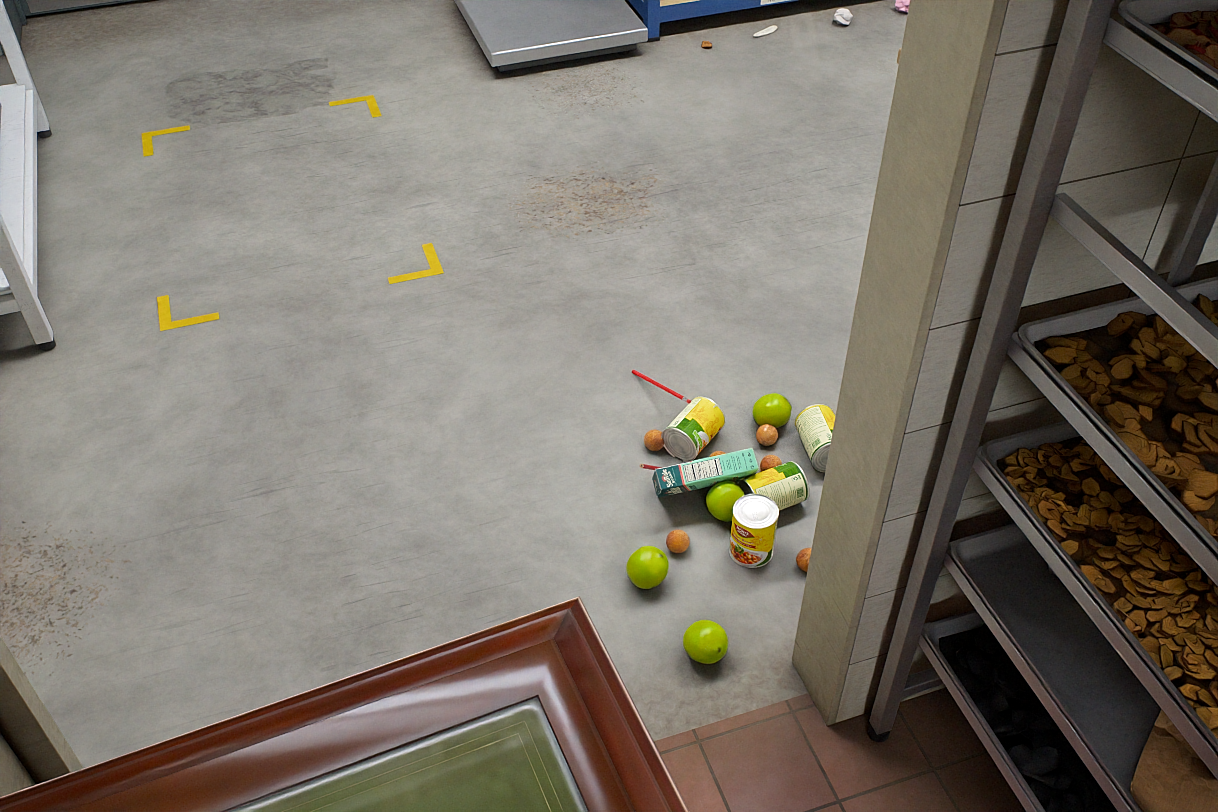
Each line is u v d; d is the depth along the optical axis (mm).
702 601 1884
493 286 2494
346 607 1880
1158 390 1118
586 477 2085
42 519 2021
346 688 889
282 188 2777
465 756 847
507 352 2336
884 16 3428
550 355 2328
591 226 2654
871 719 1688
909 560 1484
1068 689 1286
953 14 1005
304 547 1971
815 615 1654
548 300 2457
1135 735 1244
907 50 1088
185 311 2438
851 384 1368
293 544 1976
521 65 3163
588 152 2887
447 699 881
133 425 2190
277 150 2903
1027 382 1313
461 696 883
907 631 1507
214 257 2576
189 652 1819
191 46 3316
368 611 1874
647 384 2264
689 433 2068
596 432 2168
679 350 2337
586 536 1985
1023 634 1339
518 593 1898
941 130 1064
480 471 2098
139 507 2040
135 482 2083
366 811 816
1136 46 918
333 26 3402
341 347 2350
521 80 3158
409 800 822
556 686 889
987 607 1360
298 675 1787
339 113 3034
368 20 3430
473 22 3228
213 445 2150
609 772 837
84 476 2095
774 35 3343
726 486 1972
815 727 1716
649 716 1731
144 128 2985
